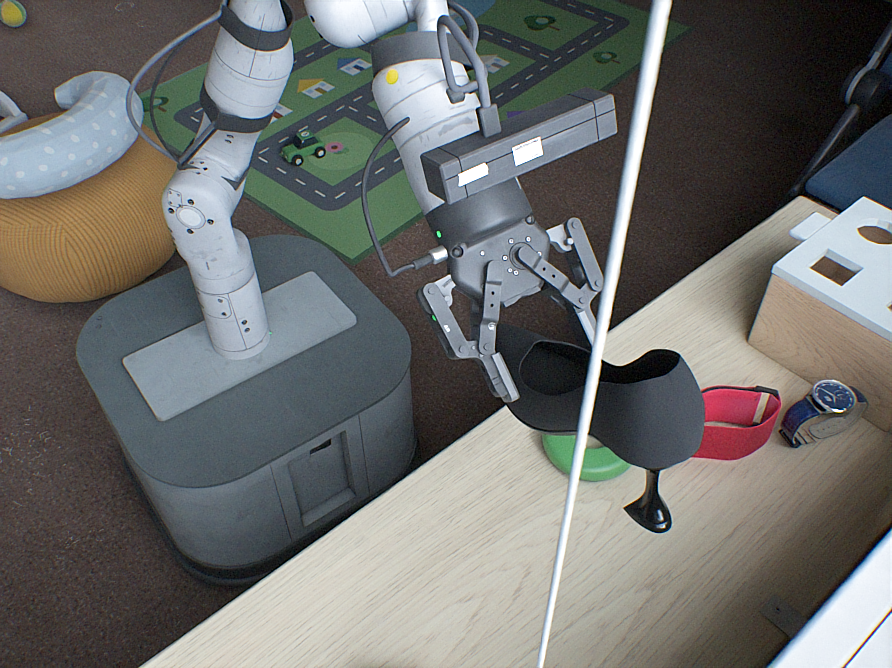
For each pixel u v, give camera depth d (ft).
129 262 5.781
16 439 5.271
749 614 2.356
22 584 4.590
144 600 4.515
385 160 7.264
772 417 2.612
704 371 2.977
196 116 7.793
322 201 6.878
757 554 2.483
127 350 4.441
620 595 2.400
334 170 7.173
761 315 2.945
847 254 2.823
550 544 2.515
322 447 4.277
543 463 2.717
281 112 7.819
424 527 2.561
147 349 4.399
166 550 4.720
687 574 2.442
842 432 2.785
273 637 2.330
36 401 5.482
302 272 4.845
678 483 2.657
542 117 1.675
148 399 4.165
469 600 2.396
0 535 4.801
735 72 8.232
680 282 3.298
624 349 3.055
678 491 2.637
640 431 1.558
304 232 6.608
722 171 7.111
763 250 3.420
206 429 4.073
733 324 3.134
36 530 4.820
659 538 2.524
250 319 4.189
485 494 2.639
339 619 2.363
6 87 8.238
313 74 8.290
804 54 8.456
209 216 3.649
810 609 2.369
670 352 1.621
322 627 2.348
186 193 3.578
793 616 2.345
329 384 4.258
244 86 3.193
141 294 4.737
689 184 6.992
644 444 1.571
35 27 9.102
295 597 2.410
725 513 2.580
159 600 4.514
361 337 4.482
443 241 2.008
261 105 3.288
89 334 4.526
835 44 8.587
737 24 8.915
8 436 5.288
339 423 4.104
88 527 4.829
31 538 4.785
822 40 8.649
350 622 2.356
